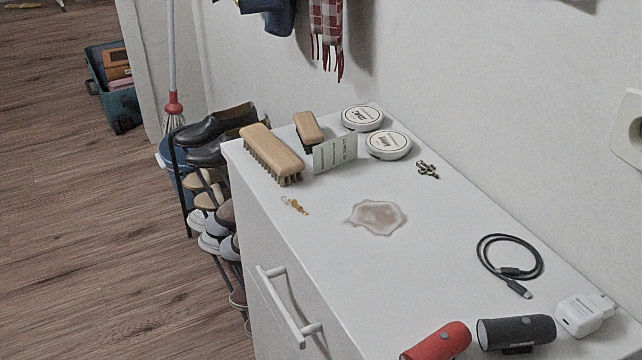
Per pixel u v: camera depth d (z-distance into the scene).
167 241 2.021
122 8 2.173
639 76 0.608
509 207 0.862
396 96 1.066
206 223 1.616
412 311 0.710
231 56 1.978
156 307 1.785
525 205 0.829
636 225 0.665
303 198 0.892
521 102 0.777
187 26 2.325
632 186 0.655
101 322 1.744
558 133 0.733
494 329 0.637
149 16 2.240
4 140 2.577
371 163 0.960
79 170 2.377
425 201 0.878
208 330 1.709
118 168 2.381
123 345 1.674
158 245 2.006
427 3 0.902
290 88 1.552
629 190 0.660
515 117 0.796
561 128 0.726
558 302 0.715
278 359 1.123
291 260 0.839
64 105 2.816
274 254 0.919
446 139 0.960
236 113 1.792
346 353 0.731
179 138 1.701
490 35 0.795
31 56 3.279
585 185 0.717
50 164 2.417
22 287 1.867
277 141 0.954
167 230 2.067
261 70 1.730
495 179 0.874
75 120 2.699
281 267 0.880
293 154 0.923
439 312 0.707
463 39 0.849
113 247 2.005
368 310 0.713
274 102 1.705
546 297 0.722
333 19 1.086
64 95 2.897
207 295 1.818
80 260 1.958
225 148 1.008
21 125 2.676
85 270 1.920
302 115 1.018
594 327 0.667
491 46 0.799
